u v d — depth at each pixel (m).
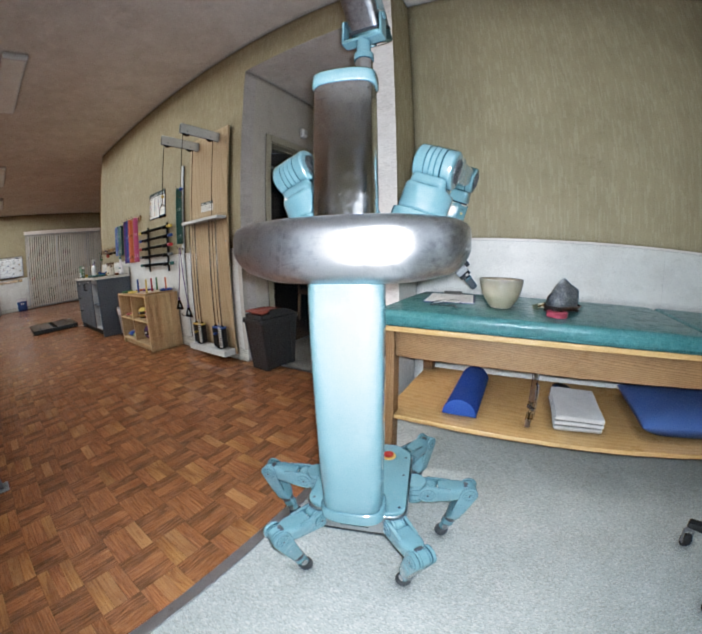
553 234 1.442
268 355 2.450
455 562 0.784
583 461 1.183
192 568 0.713
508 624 0.538
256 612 0.603
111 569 0.612
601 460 1.161
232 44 2.073
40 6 0.758
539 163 1.396
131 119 3.044
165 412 1.704
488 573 0.724
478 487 1.129
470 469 1.250
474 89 1.452
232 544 0.841
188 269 2.948
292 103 2.778
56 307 6.579
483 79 1.413
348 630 0.571
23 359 2.375
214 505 1.013
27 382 1.838
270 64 2.130
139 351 2.912
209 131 2.272
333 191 0.559
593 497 0.950
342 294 0.581
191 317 3.067
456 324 1.074
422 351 1.184
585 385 1.433
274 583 0.710
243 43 2.090
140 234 3.305
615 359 0.852
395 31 1.340
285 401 1.951
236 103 2.281
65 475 0.969
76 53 1.440
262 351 2.437
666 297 1.190
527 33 1.214
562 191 1.372
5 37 0.798
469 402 1.233
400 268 0.495
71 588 0.478
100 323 3.615
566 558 0.711
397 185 1.499
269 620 0.583
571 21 1.066
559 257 1.443
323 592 0.693
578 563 0.678
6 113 1.611
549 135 1.334
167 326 3.029
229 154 2.410
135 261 3.447
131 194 3.458
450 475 1.222
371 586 0.717
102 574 0.579
